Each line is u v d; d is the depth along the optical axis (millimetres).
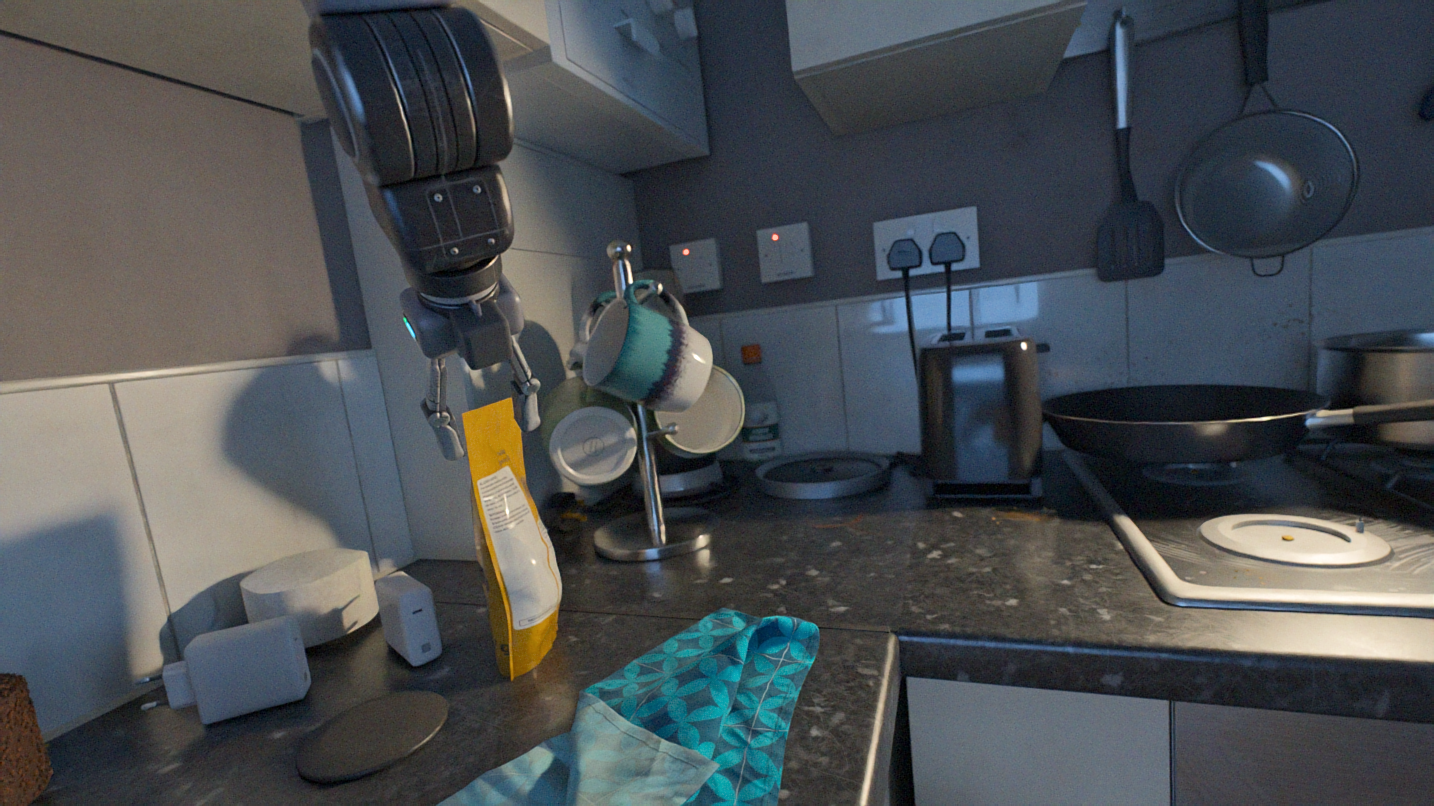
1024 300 942
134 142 547
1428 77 757
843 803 320
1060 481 804
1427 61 755
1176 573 516
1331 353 693
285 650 470
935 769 513
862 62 708
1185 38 829
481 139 251
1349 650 396
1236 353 863
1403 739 401
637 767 348
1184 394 854
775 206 1054
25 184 481
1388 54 765
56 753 449
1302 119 759
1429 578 463
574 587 642
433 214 266
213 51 524
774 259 1039
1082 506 705
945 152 951
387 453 762
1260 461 780
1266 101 812
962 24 649
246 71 564
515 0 538
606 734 382
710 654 432
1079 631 453
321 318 700
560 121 793
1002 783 495
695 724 371
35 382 473
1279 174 818
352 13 234
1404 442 634
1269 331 846
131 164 544
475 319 305
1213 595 467
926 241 951
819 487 843
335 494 696
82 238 511
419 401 746
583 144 897
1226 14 797
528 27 553
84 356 508
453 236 275
